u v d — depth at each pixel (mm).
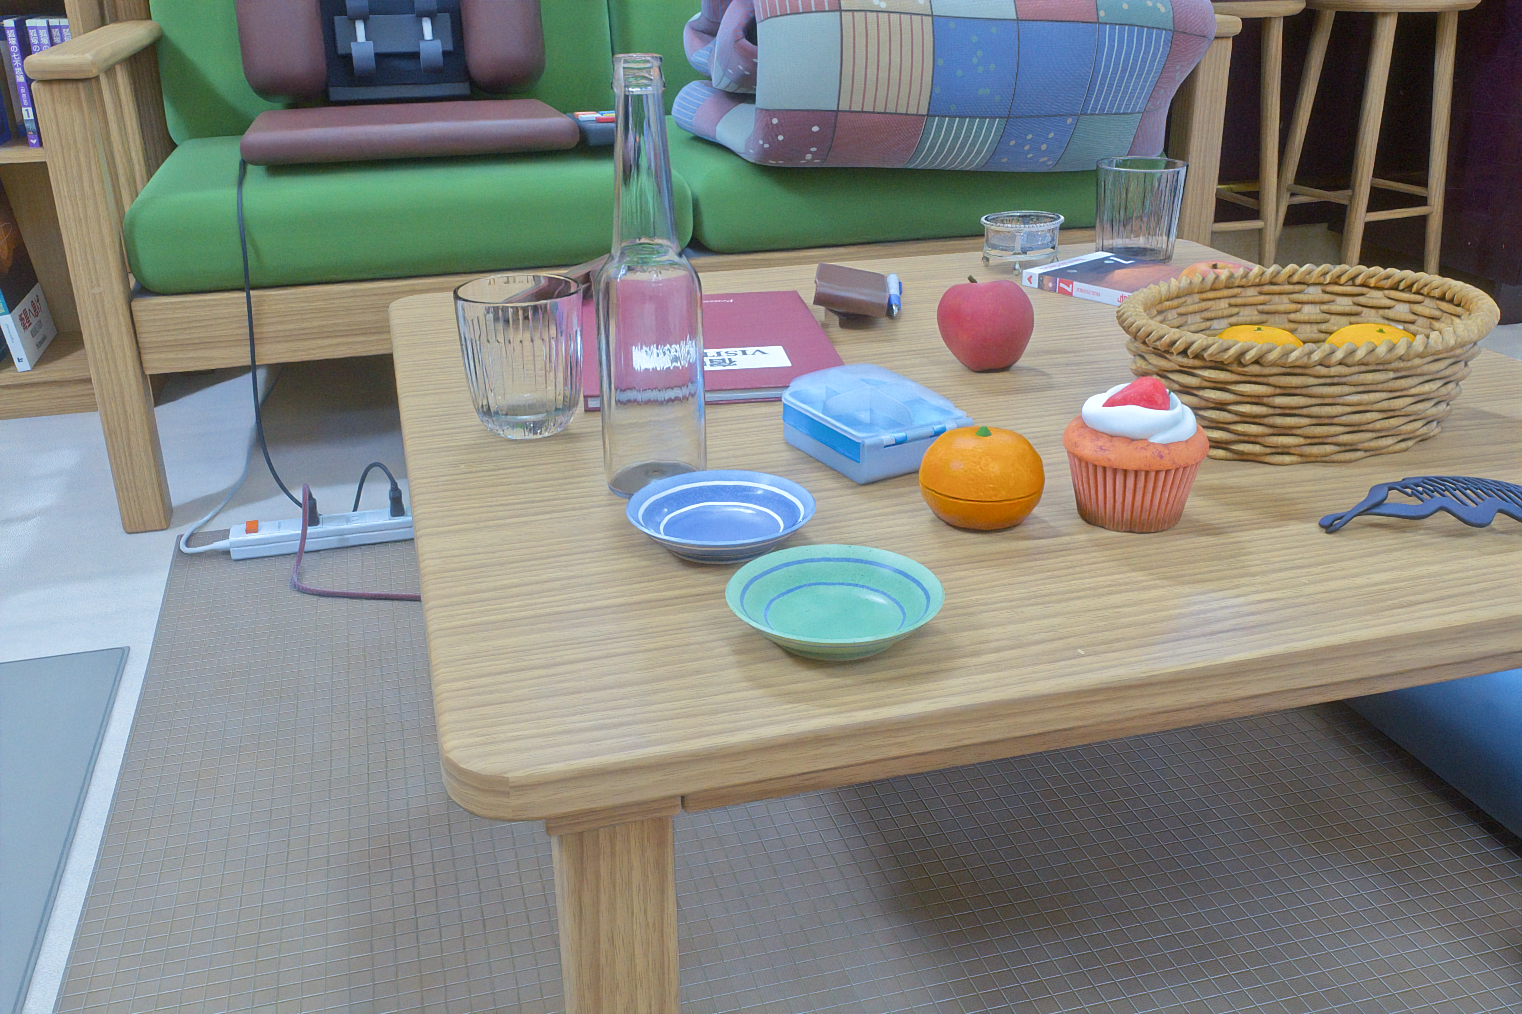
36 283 2262
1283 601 661
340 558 1642
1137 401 725
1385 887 1061
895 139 1699
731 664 611
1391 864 1087
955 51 1653
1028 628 639
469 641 634
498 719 571
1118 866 1089
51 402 2149
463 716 573
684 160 1898
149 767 1235
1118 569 696
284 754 1252
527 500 789
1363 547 716
